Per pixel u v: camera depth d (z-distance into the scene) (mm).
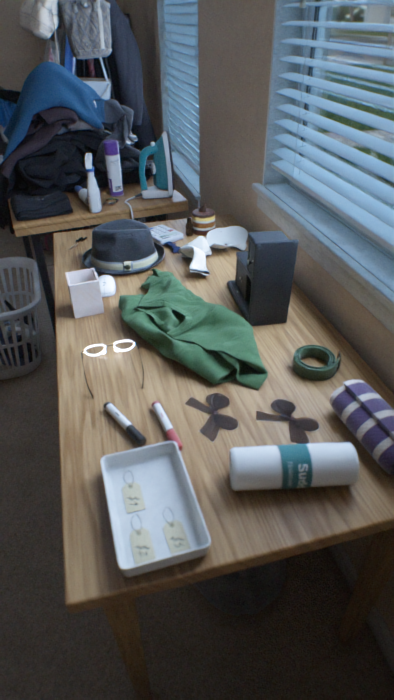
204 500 783
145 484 806
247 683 1206
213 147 2054
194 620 1336
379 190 1022
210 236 1610
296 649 1270
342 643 1268
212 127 2020
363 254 1128
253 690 1192
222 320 1128
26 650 1274
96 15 2527
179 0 2335
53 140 2050
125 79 2801
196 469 836
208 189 2245
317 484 772
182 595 1395
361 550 1315
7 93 3779
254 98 1526
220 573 703
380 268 1068
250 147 1633
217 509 769
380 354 1071
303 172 1405
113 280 1371
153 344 1131
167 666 1240
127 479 815
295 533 731
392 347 1021
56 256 1561
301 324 1210
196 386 1018
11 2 3583
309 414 945
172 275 1314
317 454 769
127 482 810
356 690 1187
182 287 1235
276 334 1175
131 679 1013
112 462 829
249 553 706
